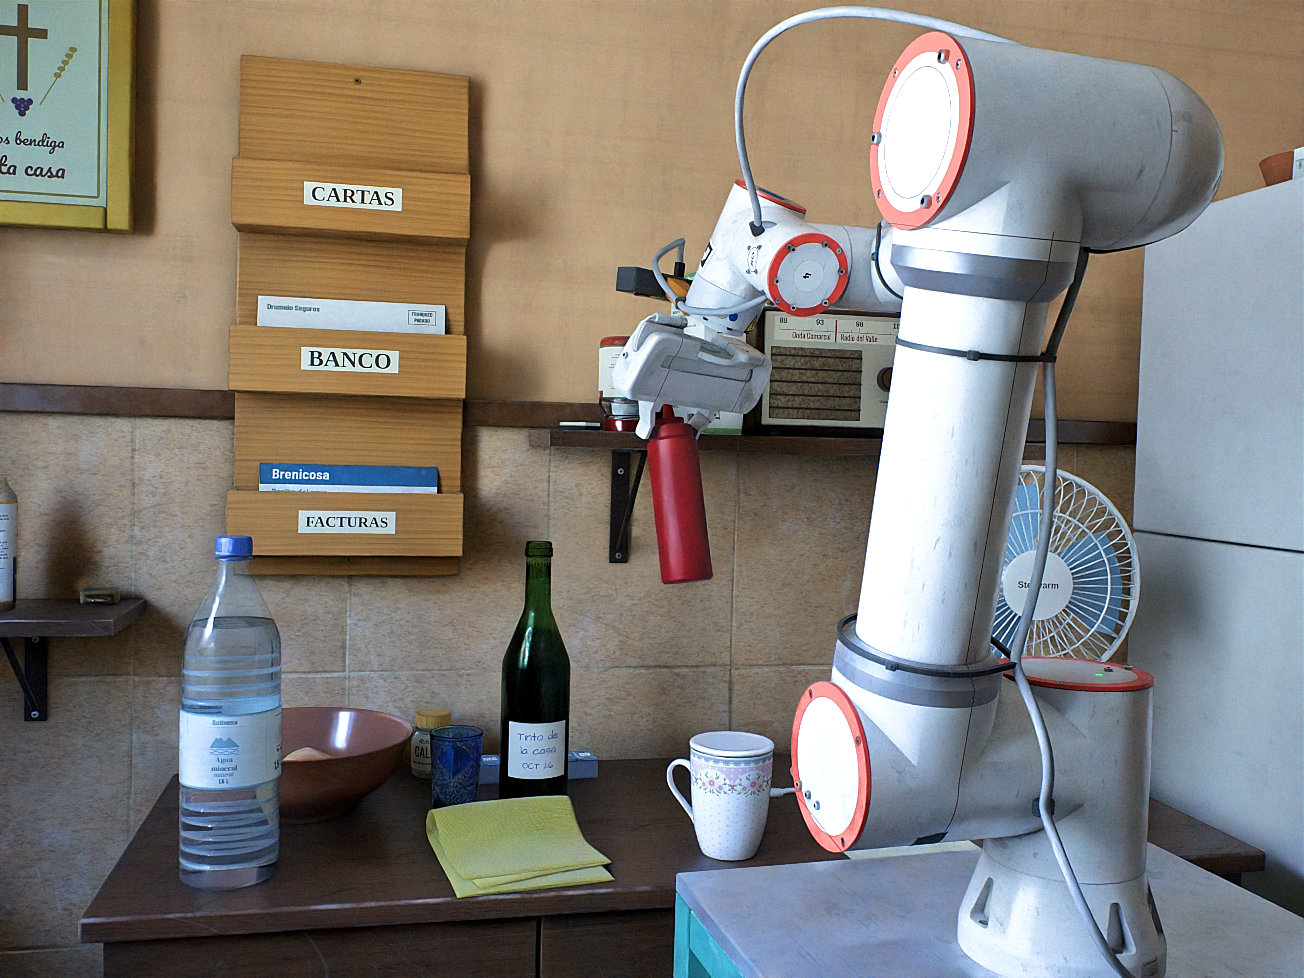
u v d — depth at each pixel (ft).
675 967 3.341
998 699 2.624
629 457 5.009
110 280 4.548
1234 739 4.701
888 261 3.522
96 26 4.441
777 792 4.390
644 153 4.985
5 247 4.463
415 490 4.744
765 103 5.092
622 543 4.963
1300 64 5.668
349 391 4.508
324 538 4.510
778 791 4.392
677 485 4.081
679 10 4.992
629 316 5.000
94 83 4.448
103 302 4.546
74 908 4.615
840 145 5.175
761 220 3.702
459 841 3.811
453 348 4.587
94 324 4.542
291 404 4.651
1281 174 4.888
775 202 3.808
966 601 2.502
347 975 3.445
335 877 3.591
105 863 4.633
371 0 4.717
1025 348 2.390
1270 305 4.554
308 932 3.415
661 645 5.092
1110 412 5.521
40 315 4.499
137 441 4.594
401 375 4.548
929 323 2.404
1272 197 4.554
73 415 4.539
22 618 4.052
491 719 4.943
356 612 4.804
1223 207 4.824
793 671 5.229
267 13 4.633
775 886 3.269
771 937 2.929
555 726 4.170
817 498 5.220
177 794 4.363
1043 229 2.280
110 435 4.571
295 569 4.681
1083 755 2.684
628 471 5.011
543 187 4.898
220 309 4.640
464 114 4.751
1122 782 2.714
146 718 4.644
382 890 3.499
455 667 4.901
